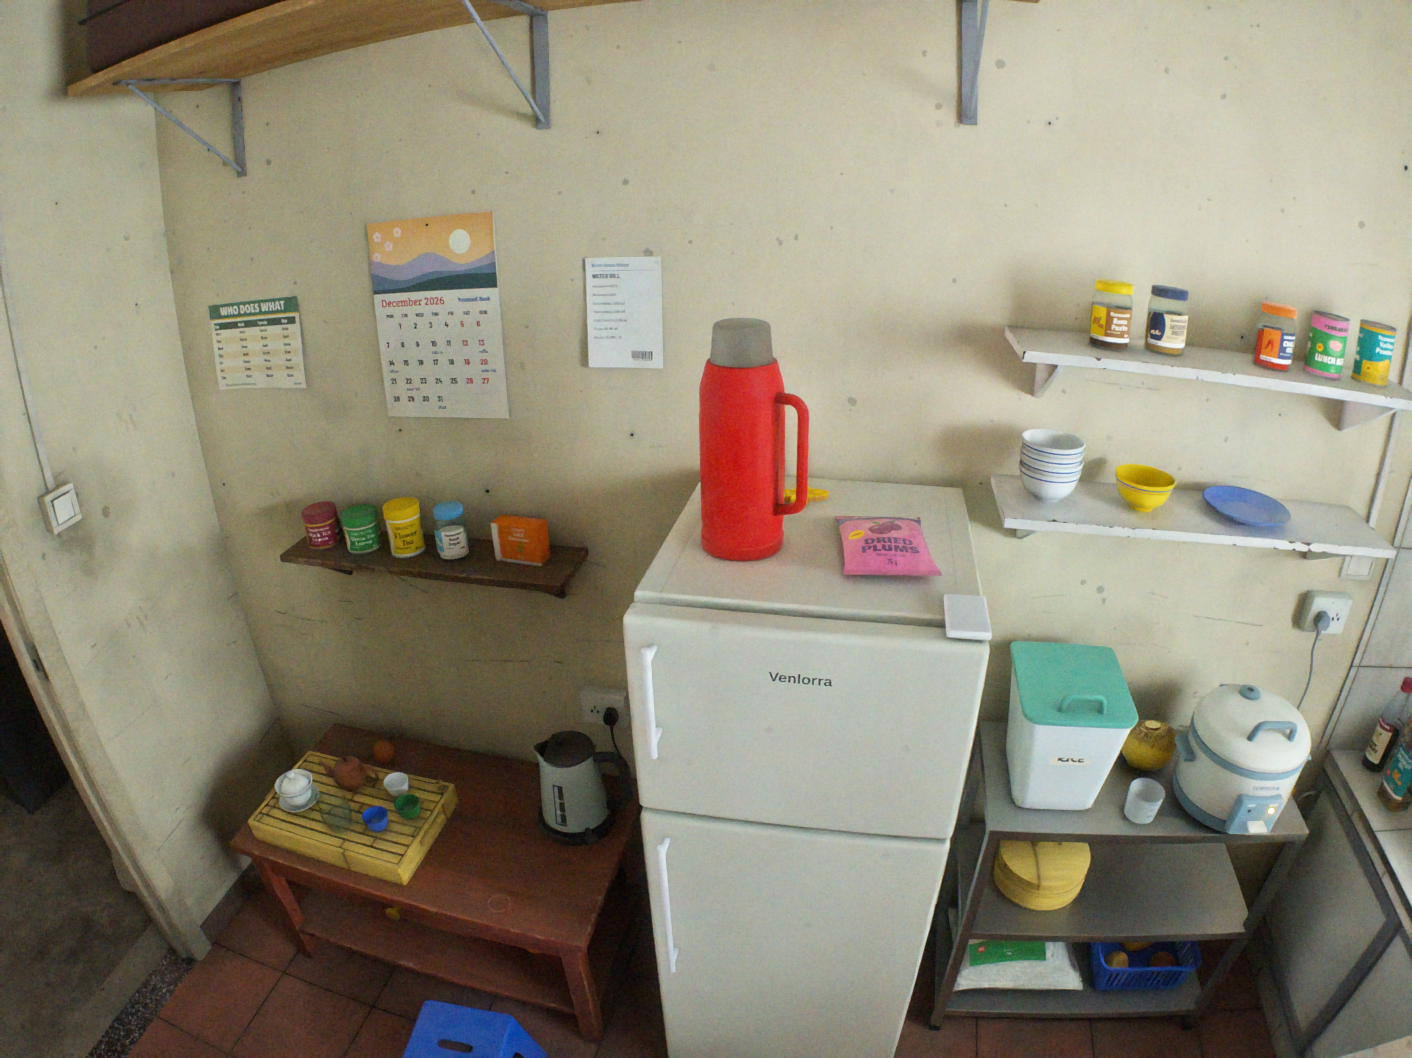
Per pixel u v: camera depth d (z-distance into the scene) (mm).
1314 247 1173
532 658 1896
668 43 1278
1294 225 1168
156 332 1650
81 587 1482
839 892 1241
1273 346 1142
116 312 1512
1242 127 1123
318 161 1482
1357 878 1338
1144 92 1145
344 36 1240
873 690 1065
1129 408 1385
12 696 2127
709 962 1388
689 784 1199
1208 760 1308
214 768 1935
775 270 1420
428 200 1481
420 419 1690
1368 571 1379
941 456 1502
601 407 1597
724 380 1124
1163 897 1547
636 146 1370
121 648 1609
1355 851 1364
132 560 1642
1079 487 1427
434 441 1705
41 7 1075
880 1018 1380
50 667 1378
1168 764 1520
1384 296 1167
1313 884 1520
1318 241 1166
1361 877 1323
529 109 1372
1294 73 1053
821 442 1539
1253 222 1188
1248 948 1757
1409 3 917
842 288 1410
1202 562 1471
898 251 1362
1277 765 1215
